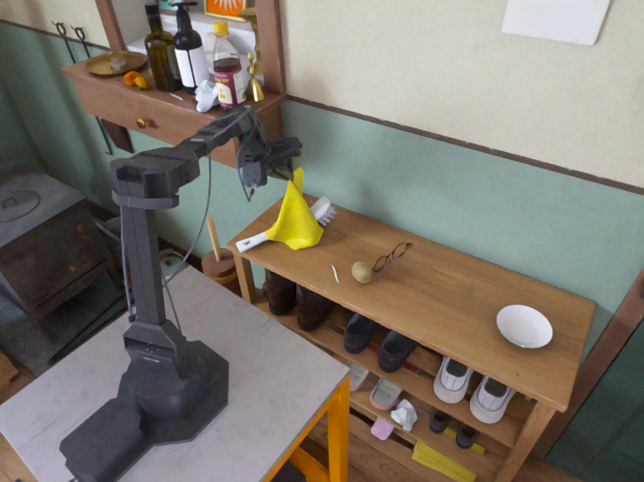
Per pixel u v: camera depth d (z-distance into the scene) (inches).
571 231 36.57
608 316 39.11
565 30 28.83
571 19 28.31
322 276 42.27
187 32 41.96
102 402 32.78
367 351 46.50
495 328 37.18
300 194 43.29
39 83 74.67
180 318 38.34
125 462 29.18
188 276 42.04
